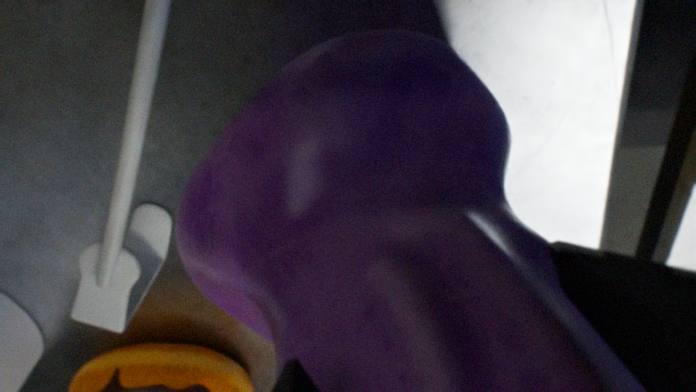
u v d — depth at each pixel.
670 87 0.743
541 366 0.072
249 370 0.297
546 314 0.077
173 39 0.173
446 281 0.085
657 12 0.682
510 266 0.084
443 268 0.087
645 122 0.891
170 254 0.241
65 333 0.292
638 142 0.916
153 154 0.205
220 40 0.171
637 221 1.301
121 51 0.178
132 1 0.166
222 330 0.275
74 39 0.177
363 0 0.158
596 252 0.070
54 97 0.193
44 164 0.214
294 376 0.077
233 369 0.273
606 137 0.179
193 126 0.194
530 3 0.154
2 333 0.267
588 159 0.185
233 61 0.175
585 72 0.165
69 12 0.171
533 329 0.076
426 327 0.076
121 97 0.189
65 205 0.228
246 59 0.174
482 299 0.081
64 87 0.189
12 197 0.228
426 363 0.074
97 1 0.167
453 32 0.161
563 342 0.074
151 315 0.273
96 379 0.268
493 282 0.082
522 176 0.192
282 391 0.074
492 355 0.076
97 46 0.178
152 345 0.275
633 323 0.063
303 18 0.163
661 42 0.705
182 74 0.181
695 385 0.057
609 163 0.185
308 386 0.081
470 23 0.159
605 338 0.075
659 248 0.319
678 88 0.743
